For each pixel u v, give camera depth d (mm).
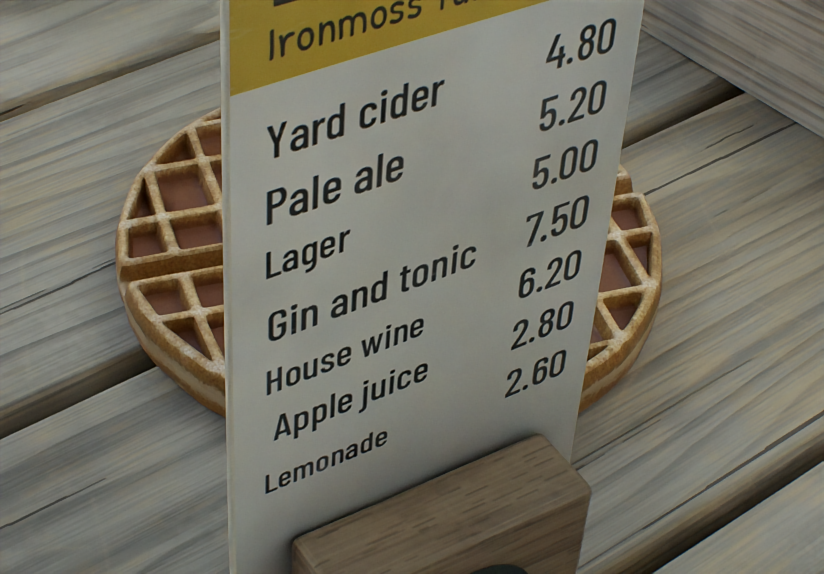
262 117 327
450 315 393
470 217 377
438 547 406
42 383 528
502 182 376
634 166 627
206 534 487
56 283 563
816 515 503
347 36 327
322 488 405
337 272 364
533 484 423
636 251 571
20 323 548
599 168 392
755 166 631
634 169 626
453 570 410
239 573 407
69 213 590
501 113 363
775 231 603
